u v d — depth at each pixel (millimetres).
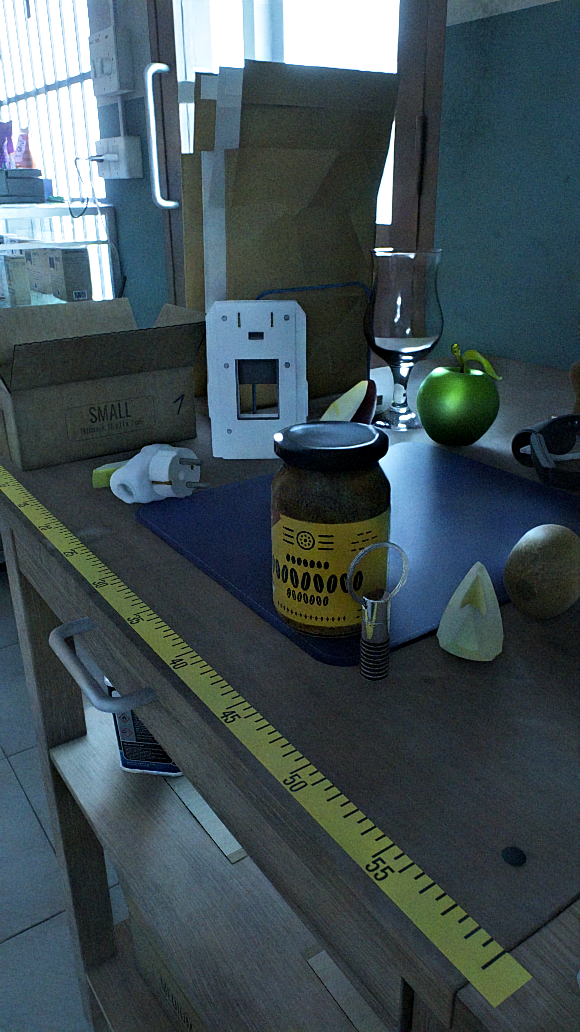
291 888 372
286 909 630
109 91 1745
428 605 418
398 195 1136
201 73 660
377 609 332
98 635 550
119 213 1949
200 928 615
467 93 992
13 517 554
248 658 378
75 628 527
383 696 349
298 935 608
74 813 860
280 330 614
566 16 858
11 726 1587
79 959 952
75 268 1983
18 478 619
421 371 958
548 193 928
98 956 950
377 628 335
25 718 1610
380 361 1276
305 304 732
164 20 1564
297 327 620
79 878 894
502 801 289
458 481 593
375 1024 540
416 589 435
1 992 1061
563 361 964
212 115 684
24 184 1909
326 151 679
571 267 925
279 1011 552
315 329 748
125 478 546
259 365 632
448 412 645
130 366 646
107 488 596
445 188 1057
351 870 260
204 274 717
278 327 613
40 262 2139
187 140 1627
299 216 690
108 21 1762
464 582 402
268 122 635
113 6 1711
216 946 600
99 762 795
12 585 765
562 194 913
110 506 562
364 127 690
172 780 765
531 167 939
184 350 661
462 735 324
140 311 1980
